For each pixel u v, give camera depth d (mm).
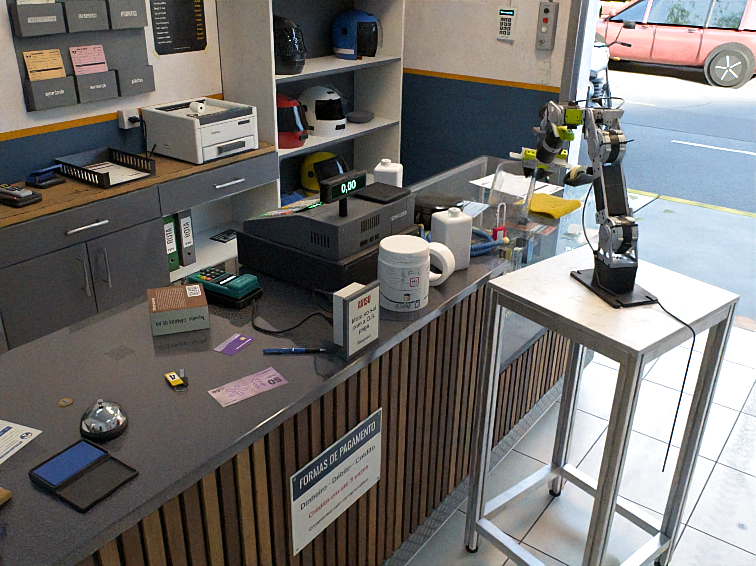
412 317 1734
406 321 1714
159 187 2889
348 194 1771
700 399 1947
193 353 1563
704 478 2595
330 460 1576
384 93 4164
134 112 3072
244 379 1470
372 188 1965
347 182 1753
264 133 3407
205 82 3391
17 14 2576
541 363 2586
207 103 3356
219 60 3423
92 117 2968
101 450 1243
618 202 1797
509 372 2344
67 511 1122
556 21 3676
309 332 1657
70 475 1178
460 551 2261
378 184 1999
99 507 1132
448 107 4245
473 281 1928
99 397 1406
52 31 2691
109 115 3029
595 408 2983
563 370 2830
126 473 1201
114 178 2838
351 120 4075
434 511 2142
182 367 1511
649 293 1795
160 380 1464
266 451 1399
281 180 3989
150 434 1302
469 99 4143
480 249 2087
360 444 1665
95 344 1592
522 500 2476
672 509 2115
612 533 2342
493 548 2275
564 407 2347
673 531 2126
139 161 2937
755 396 3084
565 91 3695
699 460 2687
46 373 1481
